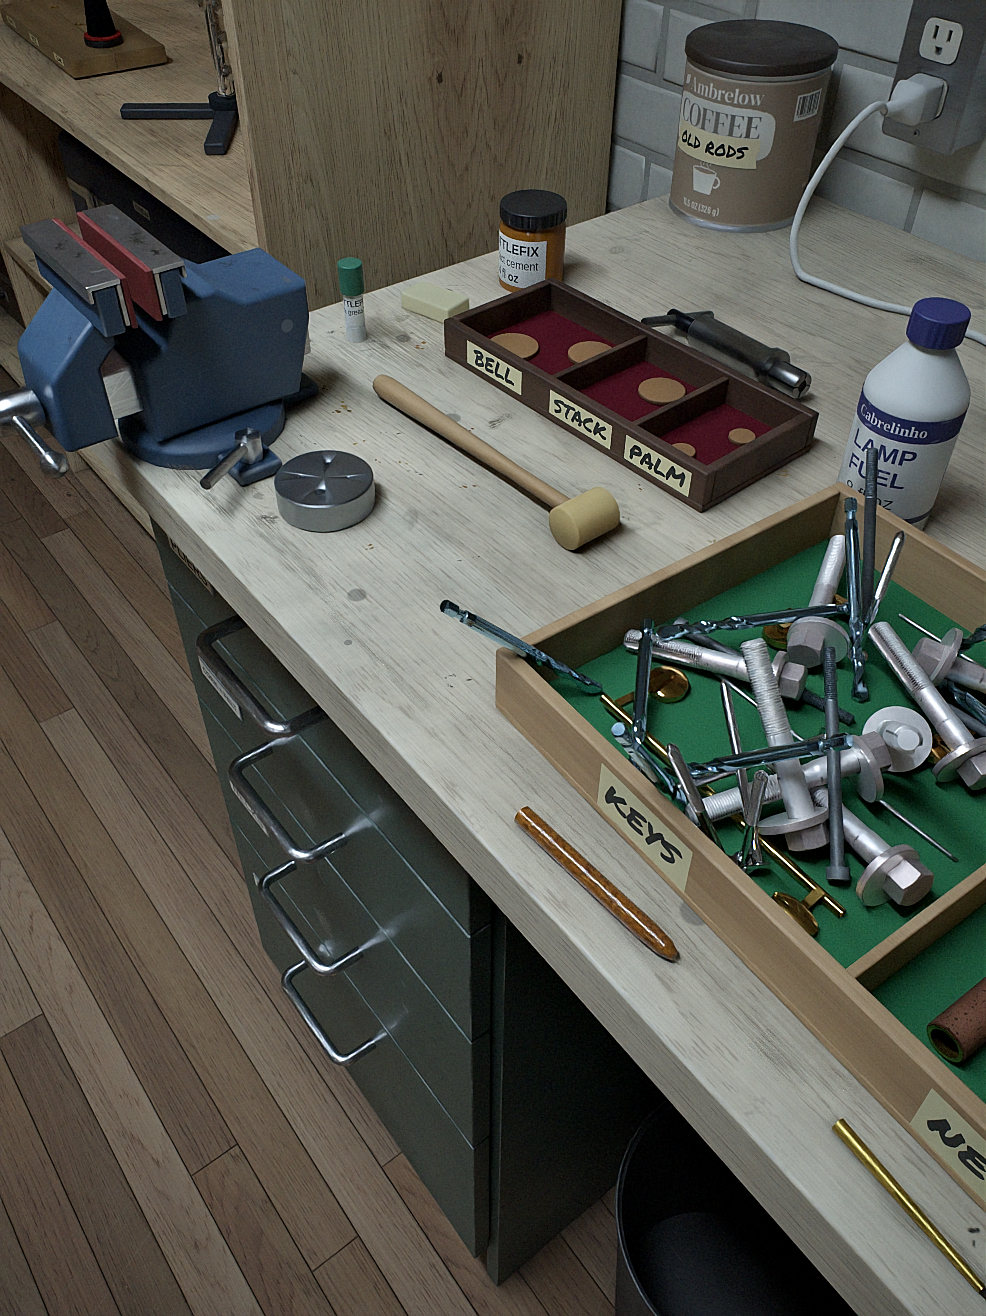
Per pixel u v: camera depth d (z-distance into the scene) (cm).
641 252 96.5
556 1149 101.1
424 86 106.2
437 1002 80.3
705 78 92.9
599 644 58.2
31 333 67.5
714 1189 116.7
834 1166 40.7
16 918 146.9
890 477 64.0
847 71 99.0
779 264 94.8
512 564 65.6
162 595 193.9
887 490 64.6
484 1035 78.5
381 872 77.7
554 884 49.4
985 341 84.2
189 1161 124.4
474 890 65.0
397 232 113.5
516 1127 90.6
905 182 99.3
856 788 51.3
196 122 135.9
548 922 48.6
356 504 67.4
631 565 65.6
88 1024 136.1
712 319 82.3
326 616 62.2
